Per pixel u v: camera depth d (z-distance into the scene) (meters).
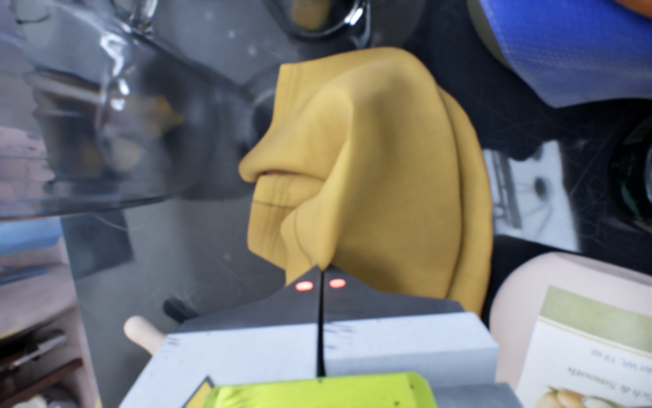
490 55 0.204
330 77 0.217
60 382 1.328
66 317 1.299
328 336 0.070
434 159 0.177
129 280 0.276
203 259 0.259
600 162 0.195
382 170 0.153
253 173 0.189
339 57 0.215
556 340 0.151
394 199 0.161
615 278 0.148
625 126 0.191
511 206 0.207
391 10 0.215
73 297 1.227
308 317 0.080
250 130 0.243
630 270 0.176
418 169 0.171
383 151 0.151
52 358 1.329
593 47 0.100
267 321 0.080
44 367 1.342
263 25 0.235
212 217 0.254
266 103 0.238
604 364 0.144
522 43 0.106
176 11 0.250
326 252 0.120
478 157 0.199
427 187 0.175
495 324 0.176
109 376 0.288
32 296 1.083
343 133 0.142
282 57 0.233
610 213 0.195
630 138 0.180
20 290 1.060
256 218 0.167
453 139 0.182
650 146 0.162
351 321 0.078
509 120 0.204
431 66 0.212
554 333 0.152
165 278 0.268
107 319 0.284
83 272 0.286
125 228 0.273
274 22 0.233
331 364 0.064
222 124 0.247
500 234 0.209
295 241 0.144
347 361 0.064
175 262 0.265
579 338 0.147
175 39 0.251
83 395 1.306
